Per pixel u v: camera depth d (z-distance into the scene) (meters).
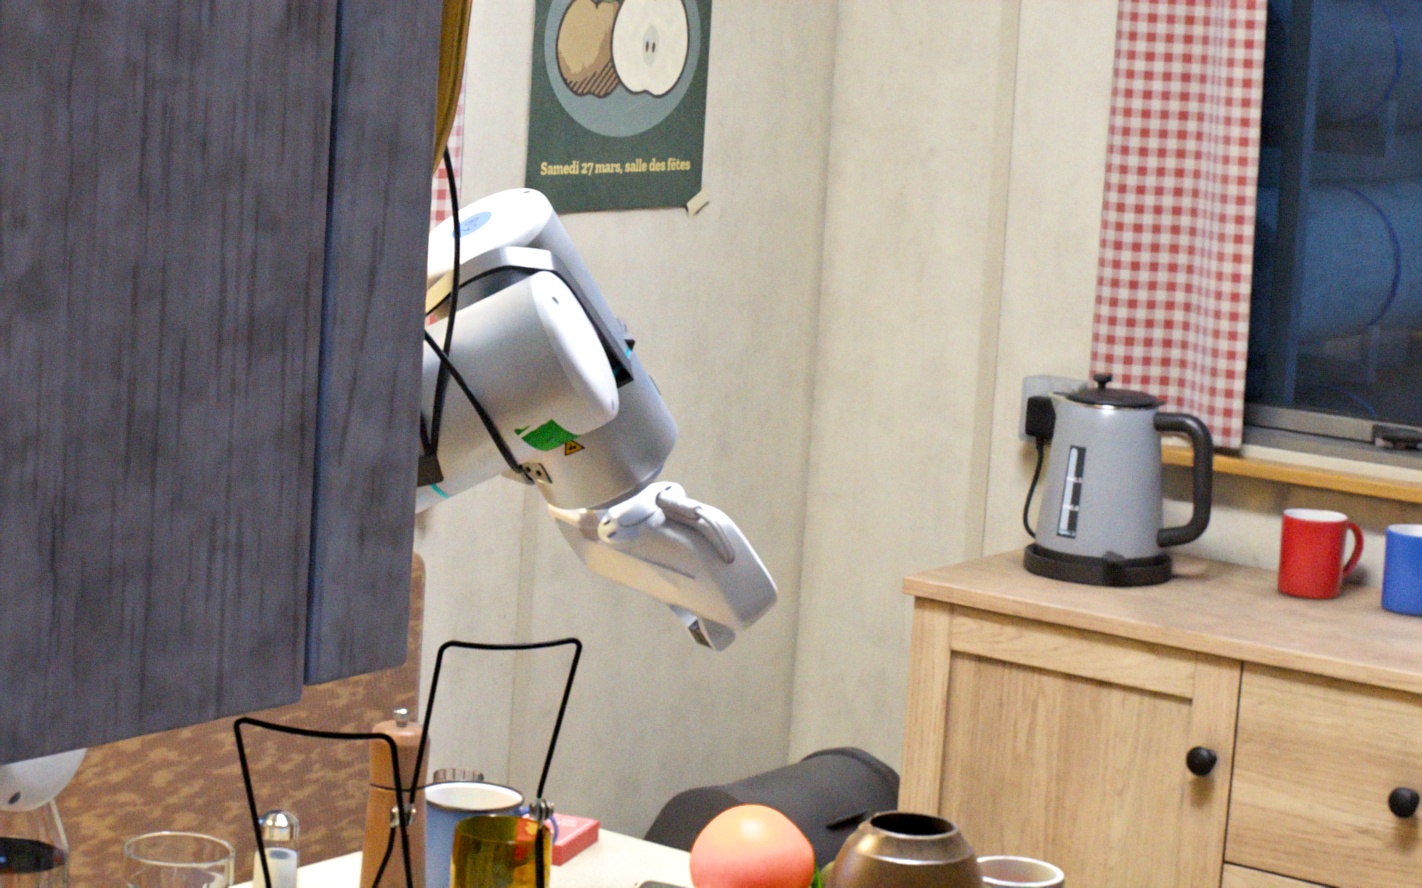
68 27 0.319
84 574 0.328
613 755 3.967
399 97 0.361
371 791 2.414
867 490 4.187
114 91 0.325
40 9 0.316
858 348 4.191
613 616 3.937
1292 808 3.342
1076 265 3.968
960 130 4.077
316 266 0.351
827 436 4.227
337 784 3.431
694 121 3.961
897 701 4.162
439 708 3.690
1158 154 3.844
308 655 0.360
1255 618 3.490
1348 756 3.297
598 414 1.850
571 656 3.878
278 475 0.350
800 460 4.230
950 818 3.642
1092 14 3.943
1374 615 3.531
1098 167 3.943
